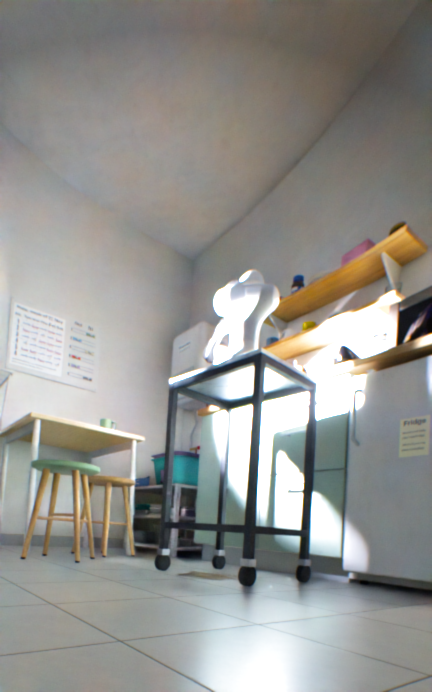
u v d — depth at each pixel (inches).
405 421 57.65
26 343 108.37
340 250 94.31
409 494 56.60
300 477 71.63
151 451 132.75
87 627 26.51
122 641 23.76
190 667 19.99
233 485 85.14
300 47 92.72
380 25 92.91
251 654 22.82
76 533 70.72
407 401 57.61
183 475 106.84
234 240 124.55
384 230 86.85
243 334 62.52
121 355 125.83
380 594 53.22
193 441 134.55
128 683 17.44
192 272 141.46
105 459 123.17
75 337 116.13
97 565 67.88
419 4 92.14
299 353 100.24
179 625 28.63
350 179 94.93
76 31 93.08
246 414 83.49
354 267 82.74
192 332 117.61
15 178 107.75
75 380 116.56
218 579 58.49
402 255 80.03
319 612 37.34
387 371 60.24
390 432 59.32
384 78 93.81
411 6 92.47
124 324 126.26
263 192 113.87
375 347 73.29
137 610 32.89
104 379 122.61
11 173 107.29
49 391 112.96
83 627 26.45
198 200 116.87
